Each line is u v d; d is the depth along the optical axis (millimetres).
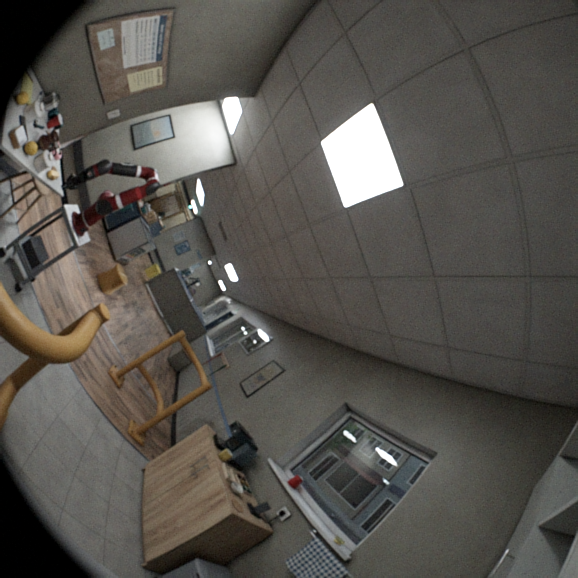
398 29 671
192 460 1041
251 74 1353
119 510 396
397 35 699
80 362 903
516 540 362
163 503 651
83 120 543
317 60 1072
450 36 565
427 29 597
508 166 777
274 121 1730
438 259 1310
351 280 2064
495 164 812
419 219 1270
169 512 598
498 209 913
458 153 913
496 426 1133
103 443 694
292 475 1355
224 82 1286
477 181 921
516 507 601
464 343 1447
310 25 904
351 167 1410
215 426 1917
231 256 5678
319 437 1701
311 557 597
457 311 1378
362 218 1598
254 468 1349
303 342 3299
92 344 1206
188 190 8189
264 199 2594
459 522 670
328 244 2055
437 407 1501
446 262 1278
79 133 599
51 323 668
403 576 468
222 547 564
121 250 2723
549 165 639
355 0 636
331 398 1992
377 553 627
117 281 2011
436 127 911
